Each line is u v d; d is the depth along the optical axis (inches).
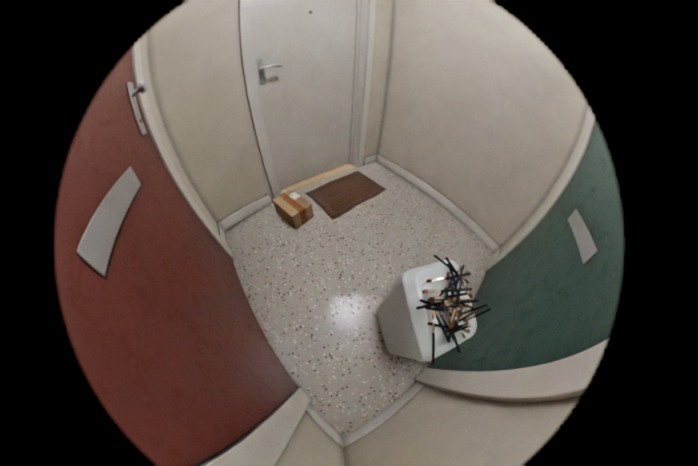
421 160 49.99
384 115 49.92
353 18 15.63
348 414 19.91
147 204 8.87
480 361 12.96
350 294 34.60
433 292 15.71
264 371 17.29
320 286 35.53
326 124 45.93
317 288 35.24
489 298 24.27
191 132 20.36
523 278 15.87
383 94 42.48
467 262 39.06
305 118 40.24
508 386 5.36
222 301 19.78
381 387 23.17
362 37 21.81
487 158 29.67
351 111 46.72
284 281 35.90
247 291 33.93
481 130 26.39
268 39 14.97
